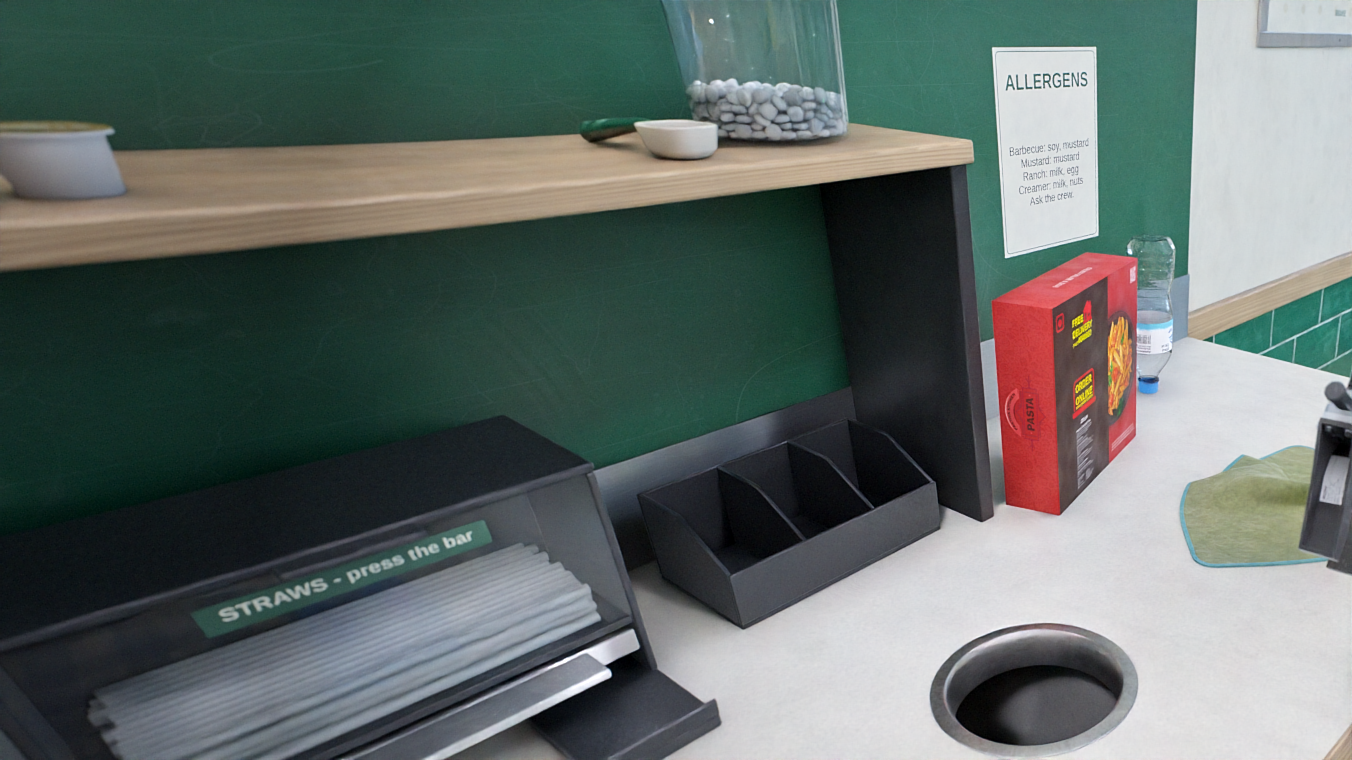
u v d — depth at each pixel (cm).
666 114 70.6
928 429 87.6
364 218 43.8
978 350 81.0
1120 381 99.8
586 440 73.1
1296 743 63.3
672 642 70.7
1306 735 64.1
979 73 93.8
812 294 85.8
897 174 76.1
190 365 54.4
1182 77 121.5
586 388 71.9
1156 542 86.7
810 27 77.8
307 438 59.3
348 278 58.5
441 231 61.5
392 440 62.9
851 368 91.2
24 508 51.4
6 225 36.1
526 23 61.9
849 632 72.6
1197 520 90.3
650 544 80.0
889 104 86.3
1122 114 113.9
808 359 87.7
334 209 42.9
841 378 91.5
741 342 81.4
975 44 92.3
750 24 73.7
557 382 70.0
